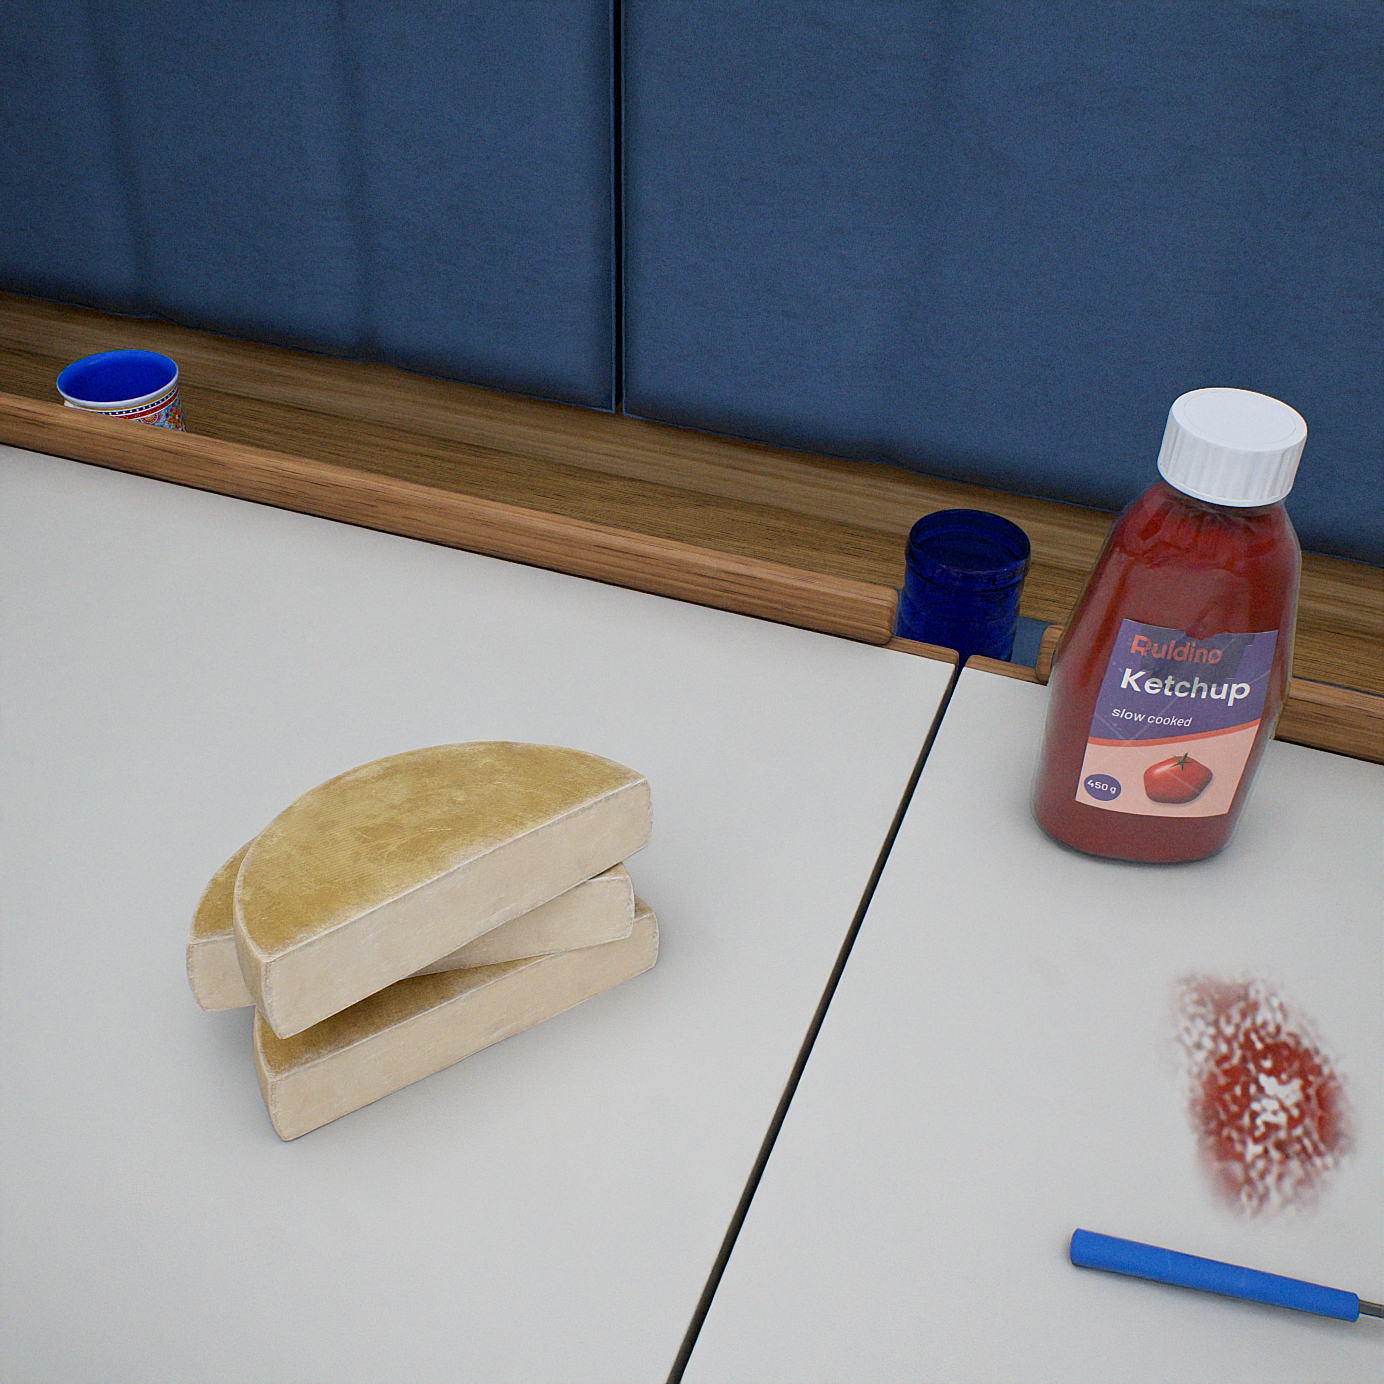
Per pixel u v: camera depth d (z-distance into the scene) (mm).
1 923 562
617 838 506
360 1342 441
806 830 608
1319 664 1266
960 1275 462
